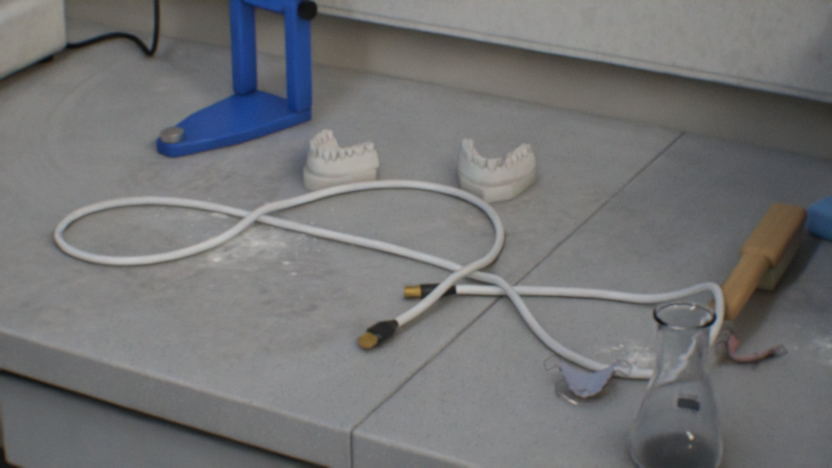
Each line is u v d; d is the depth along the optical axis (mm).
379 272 1499
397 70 1911
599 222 1584
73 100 1858
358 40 1921
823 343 1382
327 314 1434
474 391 1325
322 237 1560
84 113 1825
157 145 1726
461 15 1801
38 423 1460
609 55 1738
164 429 1393
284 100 1817
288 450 1311
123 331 1410
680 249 1534
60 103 1851
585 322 1419
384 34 1904
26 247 1546
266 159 1714
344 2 1862
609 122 1792
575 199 1628
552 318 1425
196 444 1382
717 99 1748
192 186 1659
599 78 1801
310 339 1397
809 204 1615
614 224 1580
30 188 1658
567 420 1287
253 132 1754
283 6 1757
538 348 1382
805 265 1505
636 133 1766
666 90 1771
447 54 1875
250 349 1383
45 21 1925
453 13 1805
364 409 1303
